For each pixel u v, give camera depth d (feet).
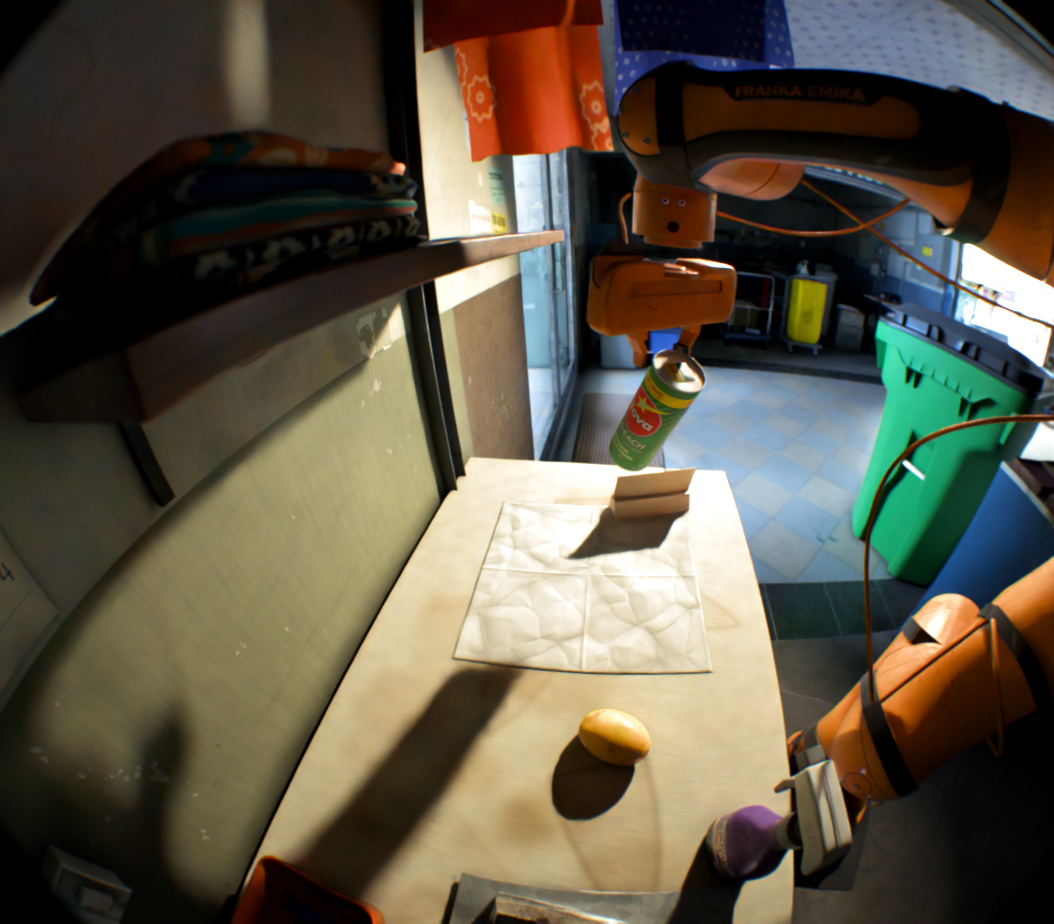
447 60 1.937
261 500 1.191
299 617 1.353
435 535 2.389
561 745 1.283
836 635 3.869
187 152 0.205
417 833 0.955
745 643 1.579
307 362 1.389
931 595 3.029
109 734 0.440
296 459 1.370
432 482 2.603
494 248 0.959
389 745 1.270
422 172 1.844
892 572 4.360
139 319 0.329
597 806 1.051
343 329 1.588
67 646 0.409
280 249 0.377
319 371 1.467
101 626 0.530
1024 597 0.397
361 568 1.814
